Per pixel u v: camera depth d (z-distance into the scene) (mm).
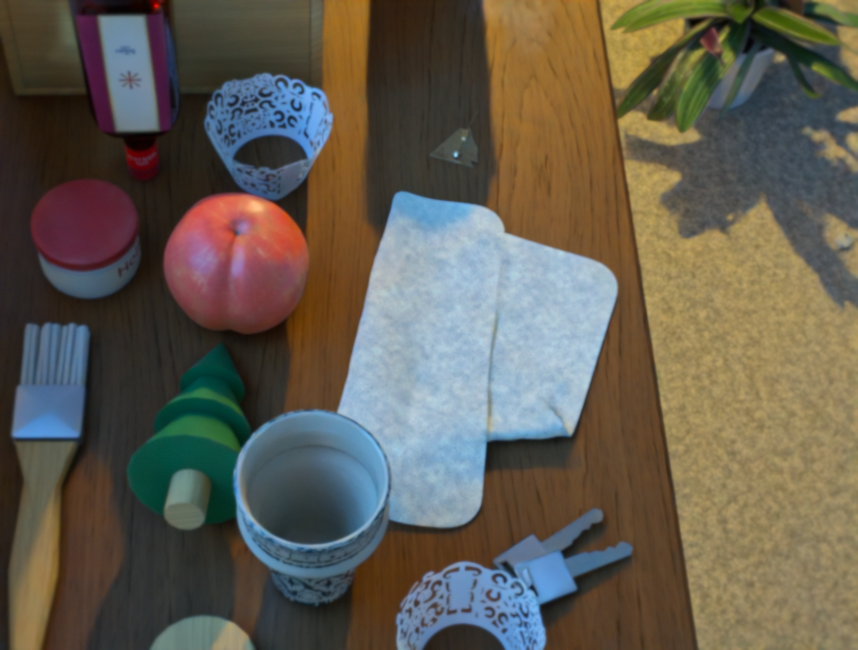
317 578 877
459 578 923
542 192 1110
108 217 1030
